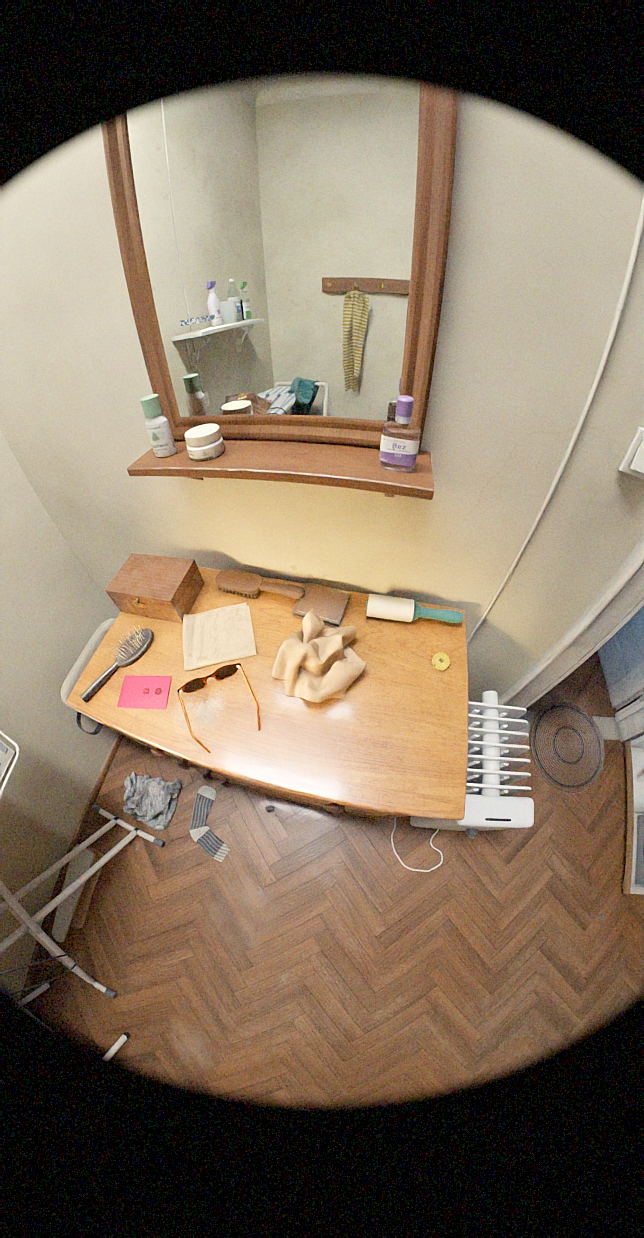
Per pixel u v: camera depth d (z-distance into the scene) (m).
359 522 0.628
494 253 0.239
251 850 1.037
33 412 0.537
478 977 0.639
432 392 0.407
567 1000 0.473
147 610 0.681
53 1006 0.414
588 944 0.623
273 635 0.675
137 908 0.820
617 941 0.581
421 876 0.955
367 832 1.089
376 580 0.743
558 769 1.172
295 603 0.732
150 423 0.439
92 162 0.159
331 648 0.571
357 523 0.631
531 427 0.400
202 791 1.181
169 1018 0.518
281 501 0.630
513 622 0.741
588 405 0.336
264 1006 0.606
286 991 0.654
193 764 0.942
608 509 0.449
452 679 0.599
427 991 0.631
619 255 0.176
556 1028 0.396
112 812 1.080
